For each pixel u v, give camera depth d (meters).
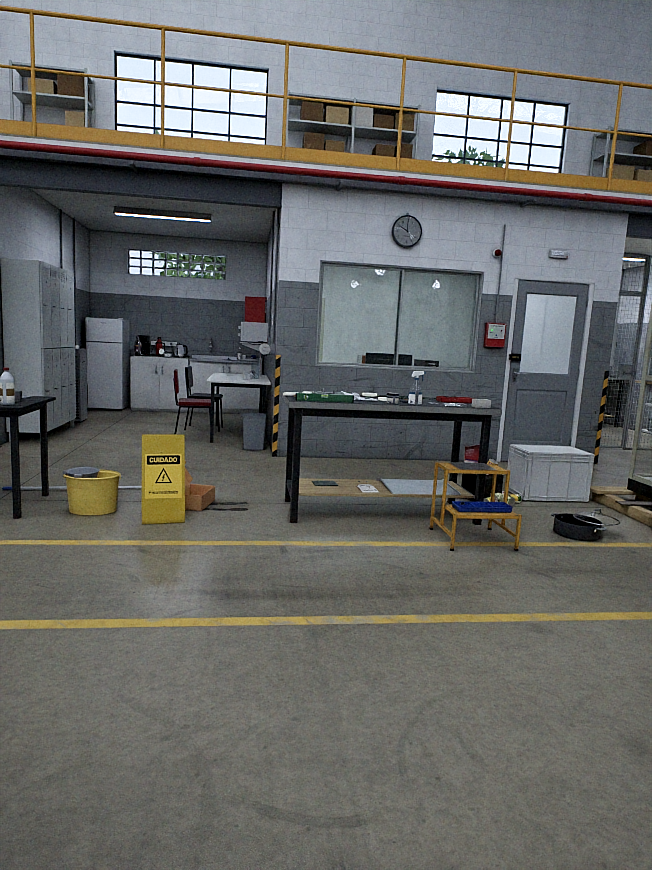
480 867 1.449
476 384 6.559
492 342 6.442
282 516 4.241
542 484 5.038
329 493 4.176
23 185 5.653
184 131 9.475
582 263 6.490
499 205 6.266
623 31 10.044
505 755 1.855
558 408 6.756
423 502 4.821
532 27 9.838
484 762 1.819
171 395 9.503
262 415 6.723
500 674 2.318
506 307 6.459
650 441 9.049
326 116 9.242
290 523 4.089
